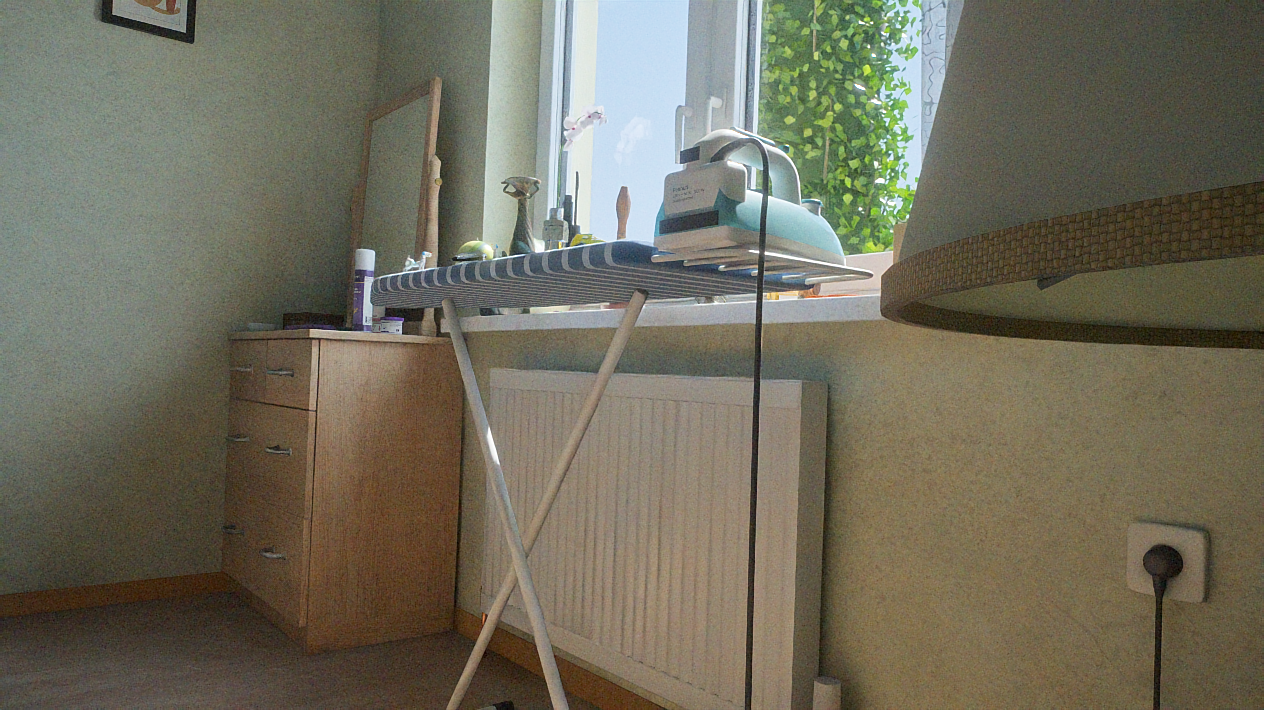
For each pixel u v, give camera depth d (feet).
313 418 7.019
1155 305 0.750
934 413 4.264
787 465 4.544
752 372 5.211
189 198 8.661
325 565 7.081
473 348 7.866
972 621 4.065
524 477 6.530
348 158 9.677
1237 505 3.271
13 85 7.752
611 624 5.650
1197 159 0.271
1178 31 0.289
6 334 7.732
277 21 9.185
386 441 7.403
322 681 6.441
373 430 7.330
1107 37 0.317
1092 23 0.326
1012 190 0.348
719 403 4.949
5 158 7.719
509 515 4.776
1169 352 3.472
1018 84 0.363
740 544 4.778
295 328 7.727
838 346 4.729
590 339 6.491
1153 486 3.496
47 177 7.916
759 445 4.702
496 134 7.910
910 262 0.416
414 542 7.571
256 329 8.646
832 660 4.670
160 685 6.243
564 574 6.080
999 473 3.995
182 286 8.627
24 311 7.814
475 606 7.638
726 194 3.095
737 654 4.760
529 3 8.123
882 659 4.431
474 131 8.029
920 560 4.288
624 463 5.606
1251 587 3.225
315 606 7.032
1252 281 0.744
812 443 4.565
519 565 4.642
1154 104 0.290
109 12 8.160
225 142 8.869
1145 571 3.465
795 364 4.957
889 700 4.389
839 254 3.675
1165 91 0.288
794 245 3.334
